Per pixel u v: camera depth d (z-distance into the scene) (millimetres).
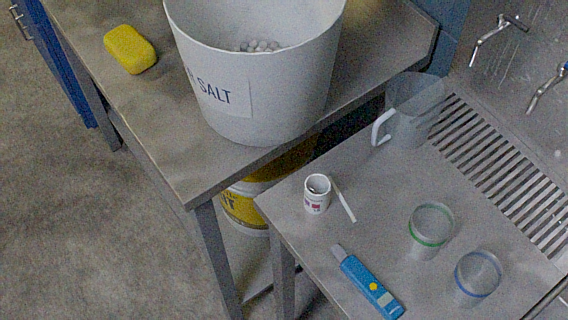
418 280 841
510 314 806
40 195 1974
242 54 748
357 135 989
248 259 1614
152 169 1788
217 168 958
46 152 2076
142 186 1986
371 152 969
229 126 933
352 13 1159
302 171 951
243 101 850
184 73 1077
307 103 901
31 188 1991
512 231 881
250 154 972
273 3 1004
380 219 899
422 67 1117
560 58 802
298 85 839
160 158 972
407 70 1083
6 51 2378
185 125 1009
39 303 1752
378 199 919
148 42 1076
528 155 959
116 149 2071
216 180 945
